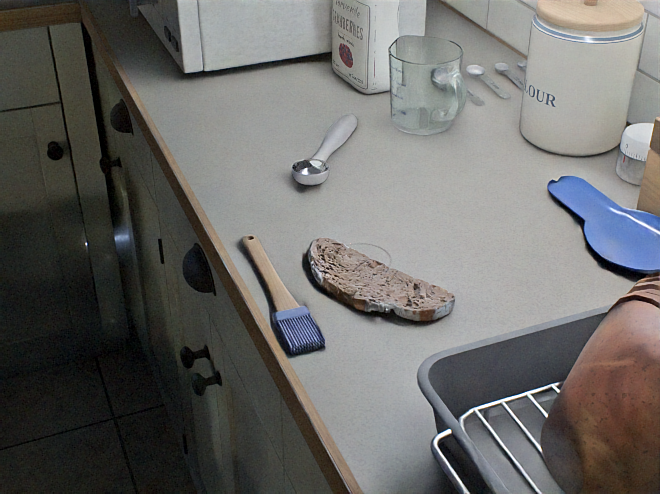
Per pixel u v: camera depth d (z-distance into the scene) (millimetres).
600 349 685
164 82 1419
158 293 1770
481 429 801
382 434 799
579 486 652
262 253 1015
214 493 1636
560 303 952
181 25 1368
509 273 997
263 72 1450
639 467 638
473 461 687
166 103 1357
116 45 1545
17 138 1853
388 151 1230
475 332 914
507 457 774
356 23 1334
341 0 1356
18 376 2235
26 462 2006
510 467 765
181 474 1974
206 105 1351
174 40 1403
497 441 752
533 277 991
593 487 647
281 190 1146
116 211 2073
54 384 2211
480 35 1576
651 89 1234
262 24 1414
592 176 1171
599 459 640
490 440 790
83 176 1939
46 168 1899
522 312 940
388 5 1311
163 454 2023
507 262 1014
